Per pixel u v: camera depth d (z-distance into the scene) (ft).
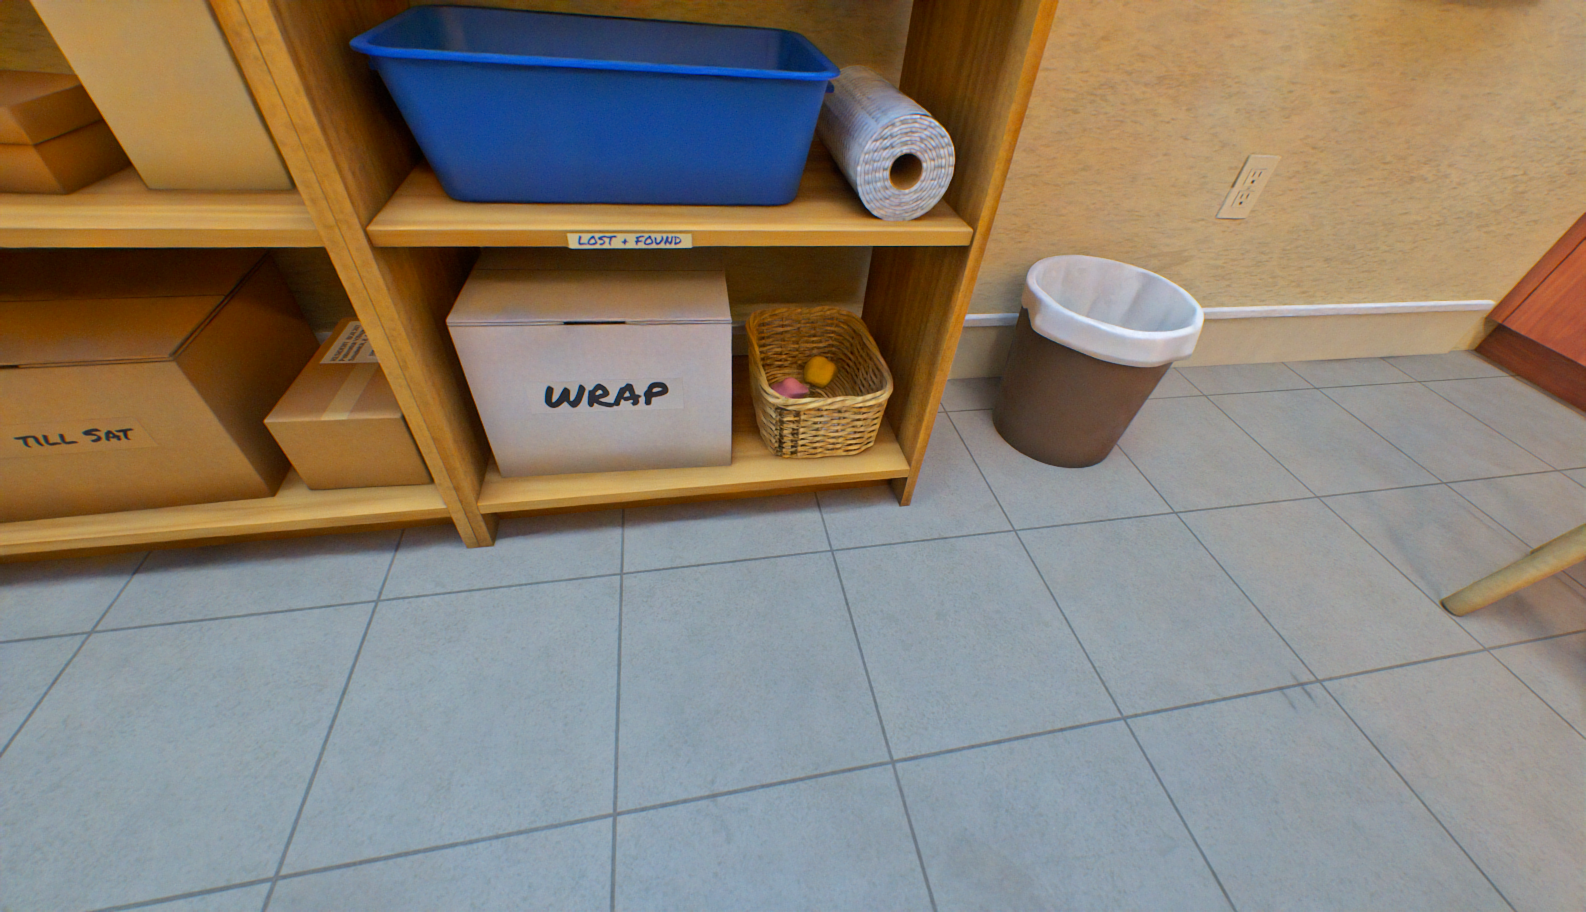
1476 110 3.621
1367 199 3.904
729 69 1.824
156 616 2.422
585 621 2.570
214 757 2.069
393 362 2.105
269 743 2.116
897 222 2.229
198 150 1.855
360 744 2.139
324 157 1.664
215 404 2.267
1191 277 4.046
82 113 1.846
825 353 3.552
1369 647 2.821
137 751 2.062
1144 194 3.552
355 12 1.862
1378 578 3.147
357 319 2.900
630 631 2.554
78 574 2.527
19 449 2.171
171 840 1.888
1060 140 3.230
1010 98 1.945
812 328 3.652
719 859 1.977
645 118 1.907
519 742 2.190
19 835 1.865
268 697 2.229
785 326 3.604
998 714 2.424
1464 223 4.213
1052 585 2.928
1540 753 2.503
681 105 1.897
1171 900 2.002
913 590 2.836
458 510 2.621
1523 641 2.925
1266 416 4.174
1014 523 3.213
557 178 2.003
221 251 2.623
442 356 2.357
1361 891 2.070
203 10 1.655
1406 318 4.707
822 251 3.384
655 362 2.474
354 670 2.331
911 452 3.005
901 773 2.225
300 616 2.475
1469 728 2.559
